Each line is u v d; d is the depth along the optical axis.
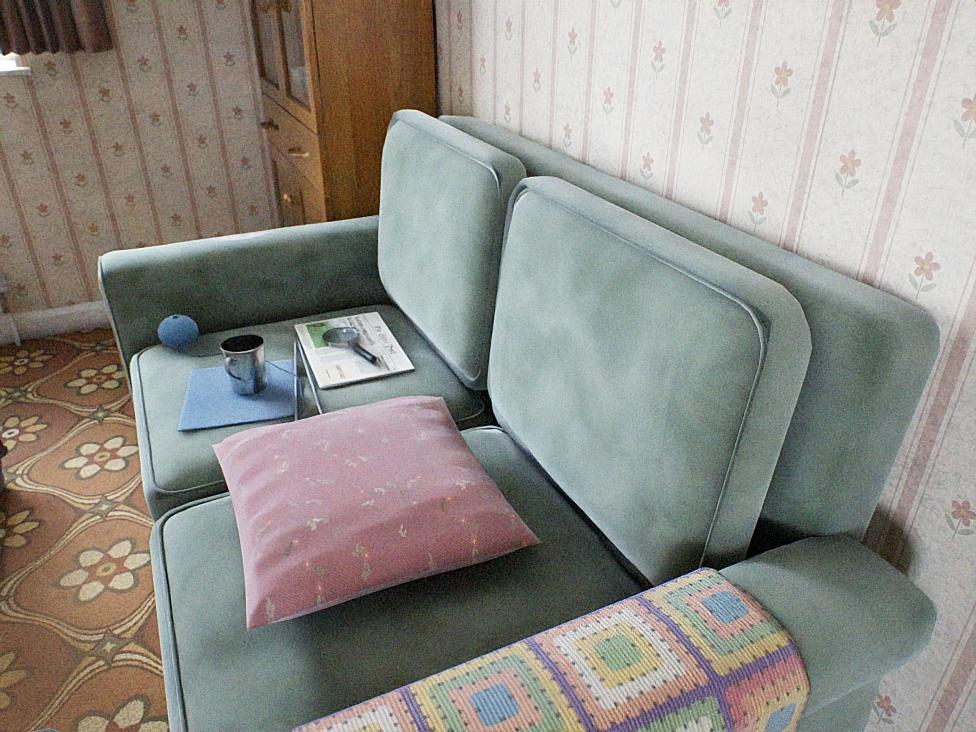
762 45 0.988
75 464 1.957
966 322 0.814
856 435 0.805
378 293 1.863
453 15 1.832
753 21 0.994
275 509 0.951
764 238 1.056
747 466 0.791
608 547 1.032
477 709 0.647
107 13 2.283
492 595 0.978
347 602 0.966
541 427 1.102
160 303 1.635
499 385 1.221
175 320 1.545
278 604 0.868
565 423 1.040
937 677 0.945
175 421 1.341
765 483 0.819
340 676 0.863
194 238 2.689
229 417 1.333
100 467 1.946
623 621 0.740
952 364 0.839
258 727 0.810
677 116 1.169
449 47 1.892
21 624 1.492
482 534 0.961
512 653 0.709
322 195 2.004
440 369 1.508
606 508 0.960
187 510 1.153
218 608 0.957
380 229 1.672
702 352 0.782
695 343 0.790
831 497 0.842
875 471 0.846
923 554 0.926
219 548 1.053
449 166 1.326
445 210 1.323
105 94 2.374
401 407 1.152
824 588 0.776
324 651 0.894
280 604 0.869
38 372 2.383
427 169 1.395
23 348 2.526
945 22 0.768
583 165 1.328
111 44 2.279
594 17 1.311
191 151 2.557
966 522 0.864
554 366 1.057
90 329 2.655
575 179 1.238
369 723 0.641
